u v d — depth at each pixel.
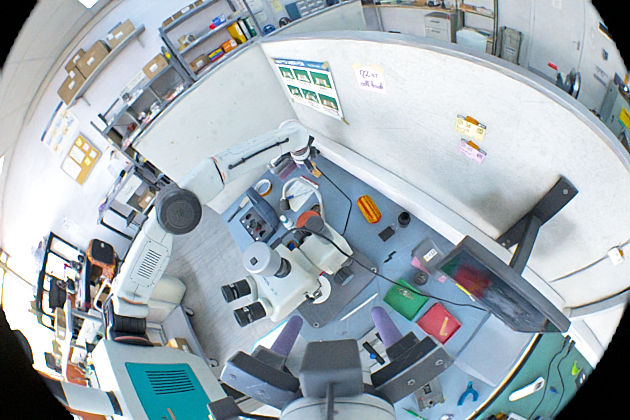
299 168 0.847
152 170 2.047
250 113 0.784
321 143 0.845
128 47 1.171
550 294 0.243
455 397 0.262
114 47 0.939
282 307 0.345
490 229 0.416
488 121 0.254
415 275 0.490
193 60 1.685
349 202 0.755
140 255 0.319
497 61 0.175
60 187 1.142
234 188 0.929
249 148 0.486
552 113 0.135
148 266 0.333
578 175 0.126
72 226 1.401
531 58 1.315
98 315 0.768
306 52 0.499
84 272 1.338
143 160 1.679
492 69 0.184
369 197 0.693
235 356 0.092
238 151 0.474
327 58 0.462
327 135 0.848
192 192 0.401
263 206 0.725
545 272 0.270
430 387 0.279
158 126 0.562
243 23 1.592
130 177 1.586
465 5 1.423
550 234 0.228
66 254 1.354
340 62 0.441
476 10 1.385
